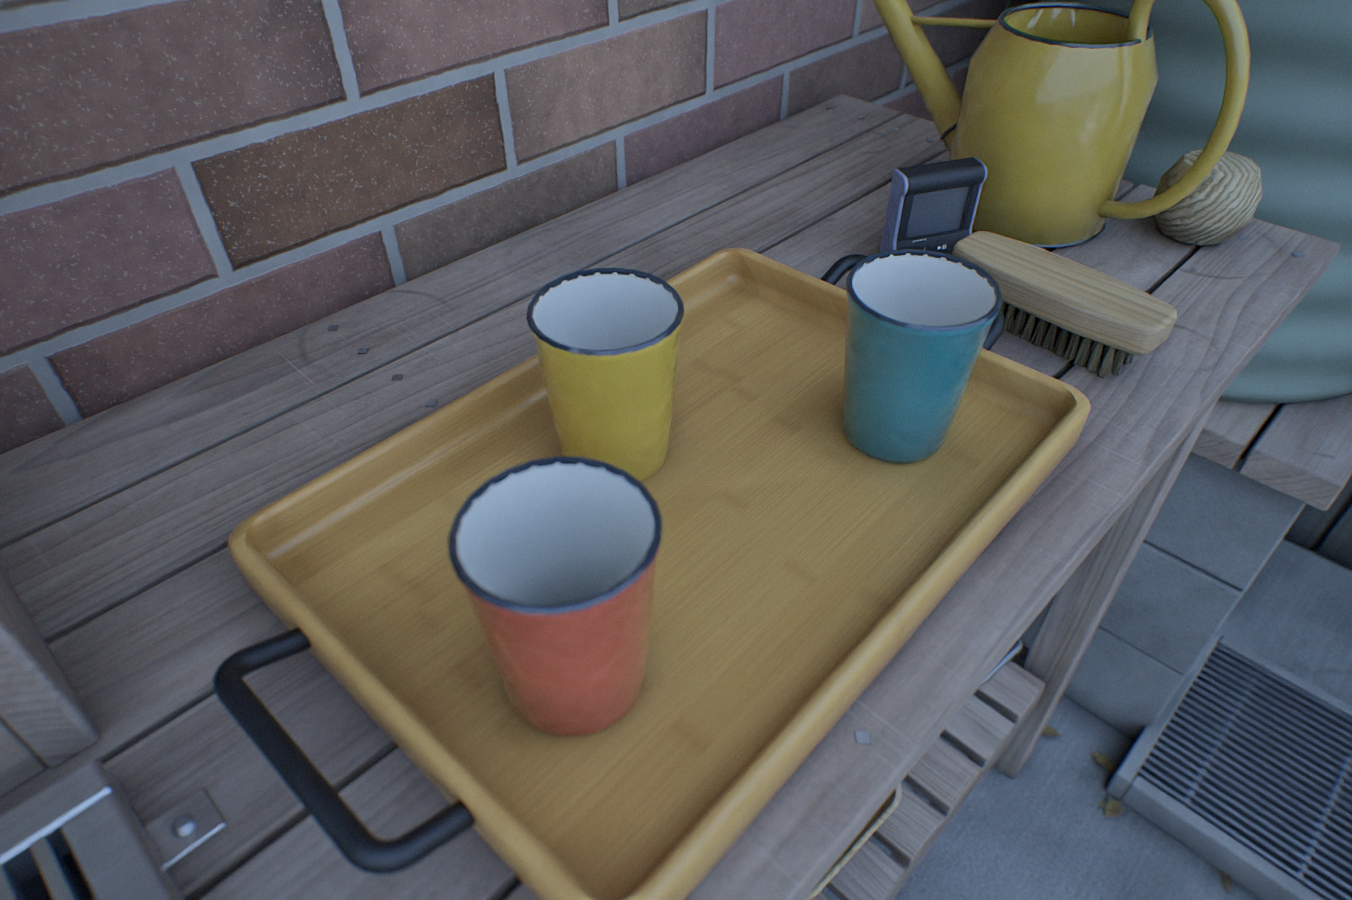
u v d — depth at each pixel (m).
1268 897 1.096
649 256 0.692
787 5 0.864
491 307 0.636
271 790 0.360
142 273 0.547
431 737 0.343
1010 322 0.605
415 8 0.594
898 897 1.106
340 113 0.590
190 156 0.536
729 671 0.394
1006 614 0.426
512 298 0.646
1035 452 0.468
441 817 0.321
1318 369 0.928
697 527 0.461
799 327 0.603
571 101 0.726
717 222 0.735
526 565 0.377
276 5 0.531
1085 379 0.569
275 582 0.401
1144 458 0.512
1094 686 1.270
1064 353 0.591
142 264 0.545
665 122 0.817
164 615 0.427
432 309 0.634
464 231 0.709
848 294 0.451
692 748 0.366
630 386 0.429
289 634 0.385
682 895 0.316
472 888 0.331
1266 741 1.219
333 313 0.657
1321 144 0.776
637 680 0.366
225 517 0.477
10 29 0.449
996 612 0.427
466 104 0.656
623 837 0.338
